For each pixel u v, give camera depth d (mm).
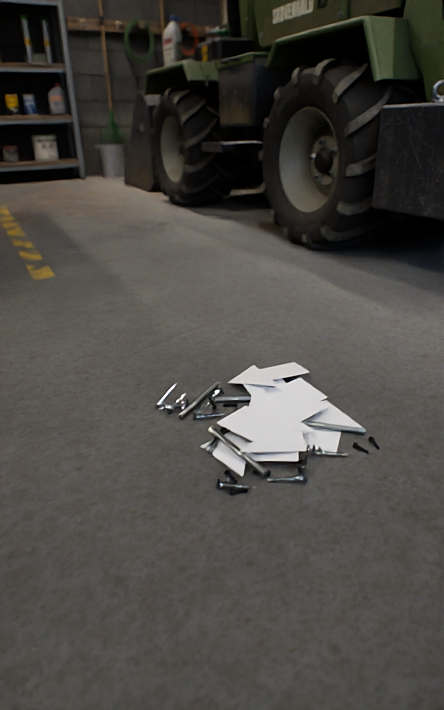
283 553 530
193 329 1109
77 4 4038
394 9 1474
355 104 1412
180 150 2679
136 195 3201
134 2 4215
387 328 1086
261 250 1765
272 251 1748
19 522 581
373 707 390
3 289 1418
